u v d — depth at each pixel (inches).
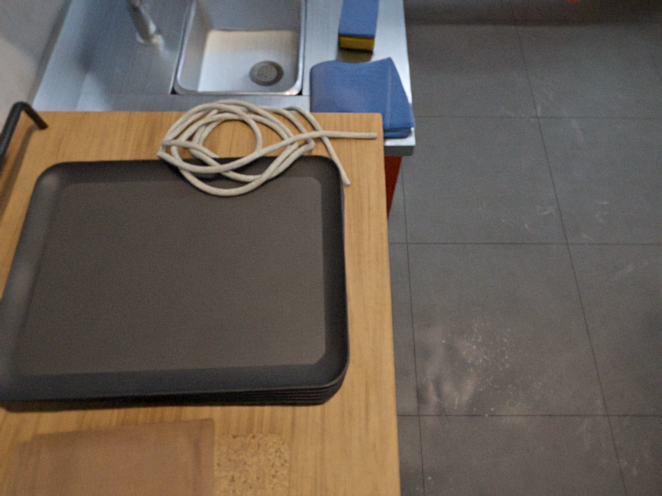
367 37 29.37
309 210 20.01
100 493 16.15
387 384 18.18
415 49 80.66
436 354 57.73
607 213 66.80
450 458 52.64
